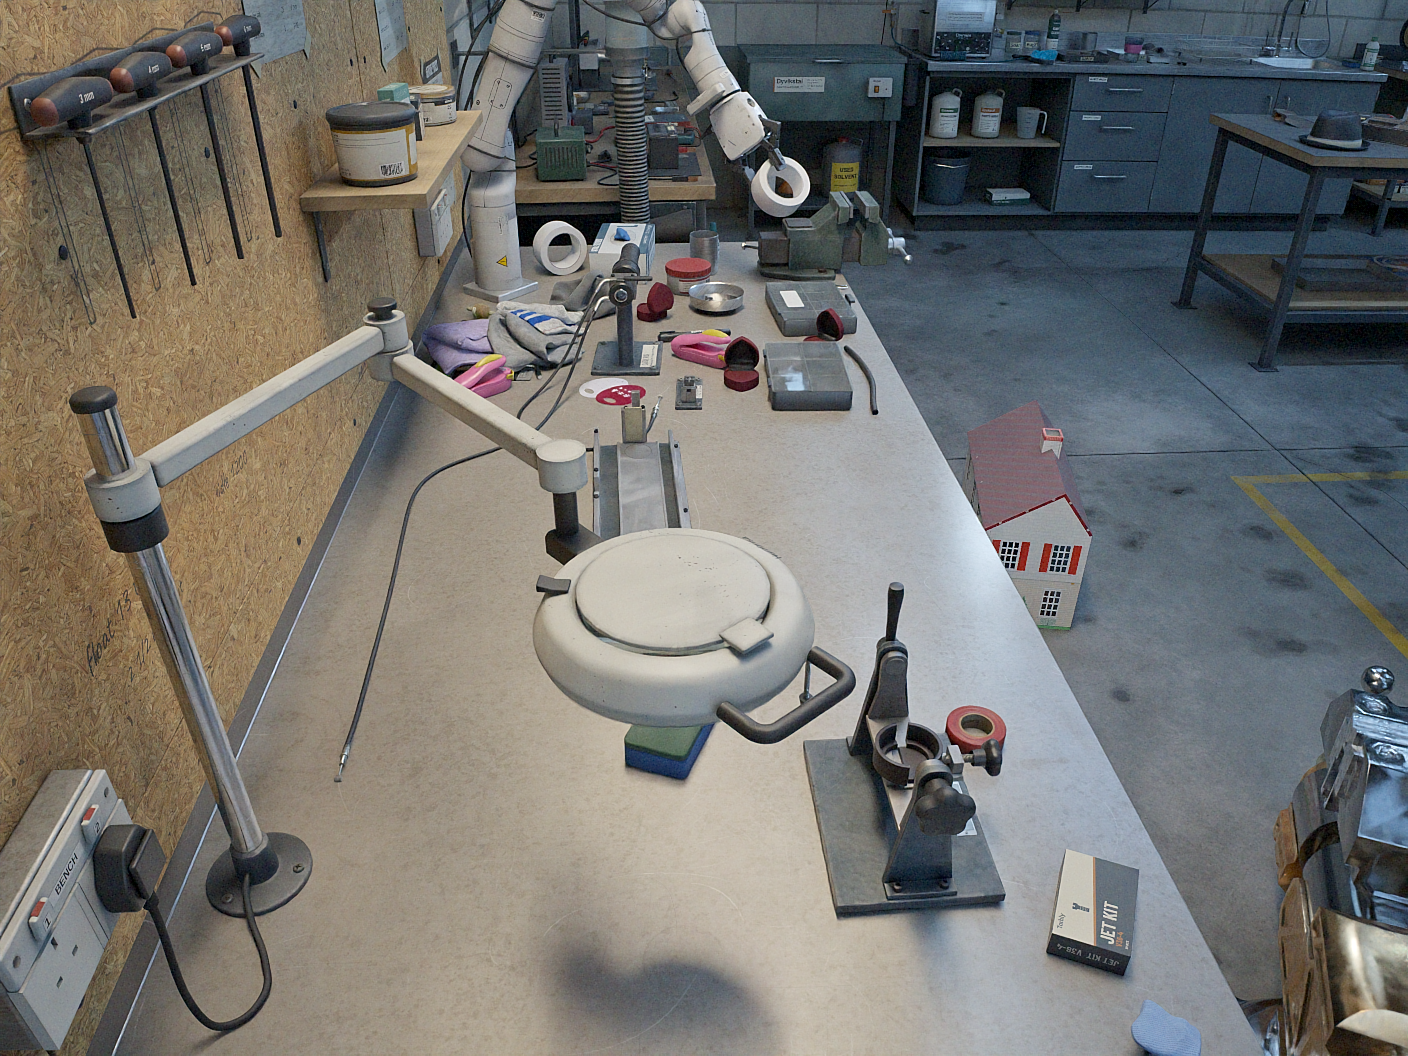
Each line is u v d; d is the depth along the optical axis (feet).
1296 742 7.470
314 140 4.088
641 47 7.978
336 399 4.316
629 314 5.705
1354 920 4.487
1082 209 18.436
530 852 2.950
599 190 9.482
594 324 6.493
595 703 2.096
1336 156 11.854
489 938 2.701
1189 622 8.722
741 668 2.091
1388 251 18.184
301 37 3.919
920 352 13.758
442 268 6.740
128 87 2.298
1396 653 8.350
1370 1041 4.064
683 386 5.574
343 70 4.515
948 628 3.855
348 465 4.464
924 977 2.608
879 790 3.101
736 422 5.318
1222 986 2.571
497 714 3.444
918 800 2.511
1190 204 18.514
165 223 2.757
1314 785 5.766
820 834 3.013
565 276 7.292
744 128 6.487
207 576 2.974
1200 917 6.177
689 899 2.815
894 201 20.071
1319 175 12.036
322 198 3.891
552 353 5.885
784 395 5.383
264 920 2.734
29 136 2.079
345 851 2.942
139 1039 2.426
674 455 4.767
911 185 18.357
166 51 2.587
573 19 13.549
